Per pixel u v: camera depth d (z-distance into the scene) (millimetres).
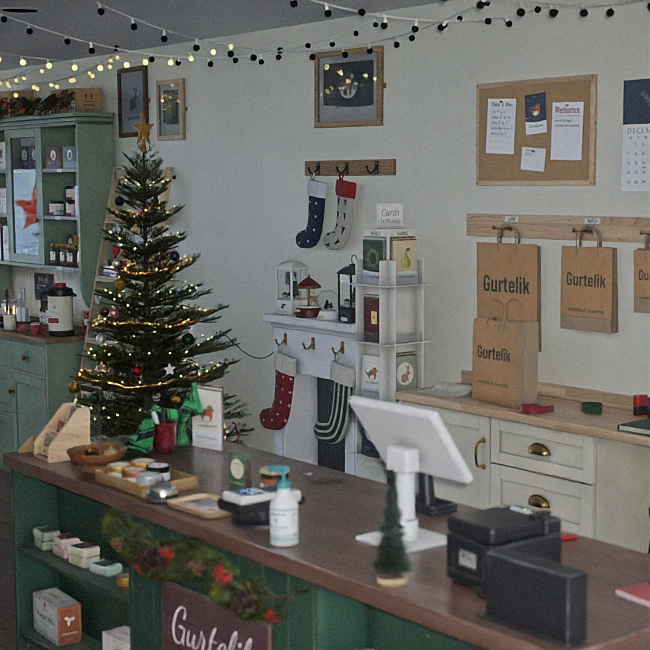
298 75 6140
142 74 7177
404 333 5370
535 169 5005
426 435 2861
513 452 4742
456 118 5348
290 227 6272
